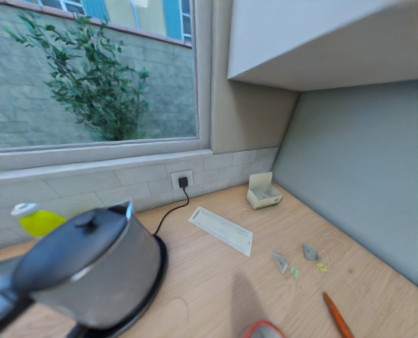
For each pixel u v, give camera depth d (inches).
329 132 15.11
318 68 7.98
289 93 16.92
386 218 11.67
